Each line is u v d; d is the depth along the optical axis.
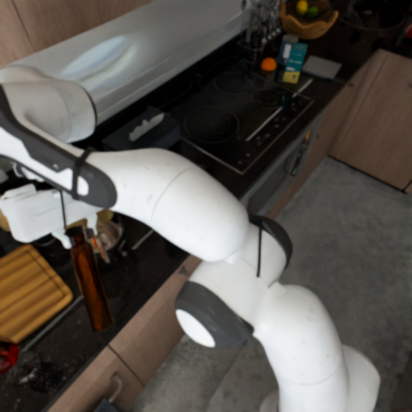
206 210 0.397
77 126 0.516
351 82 1.757
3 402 0.750
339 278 1.944
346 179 2.422
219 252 0.407
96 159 0.415
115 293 0.902
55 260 0.953
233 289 0.424
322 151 2.225
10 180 1.031
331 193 2.338
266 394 0.897
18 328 0.823
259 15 1.574
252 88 1.509
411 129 2.023
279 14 1.646
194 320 0.413
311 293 0.453
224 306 0.412
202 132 1.313
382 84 1.958
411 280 1.966
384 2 2.095
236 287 0.427
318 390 0.458
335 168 2.487
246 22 1.632
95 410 1.003
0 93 0.433
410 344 1.749
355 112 2.163
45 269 0.919
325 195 2.324
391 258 2.046
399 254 2.067
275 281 0.464
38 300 0.865
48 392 0.763
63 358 0.804
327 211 2.239
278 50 1.725
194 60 1.467
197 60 1.485
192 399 1.543
